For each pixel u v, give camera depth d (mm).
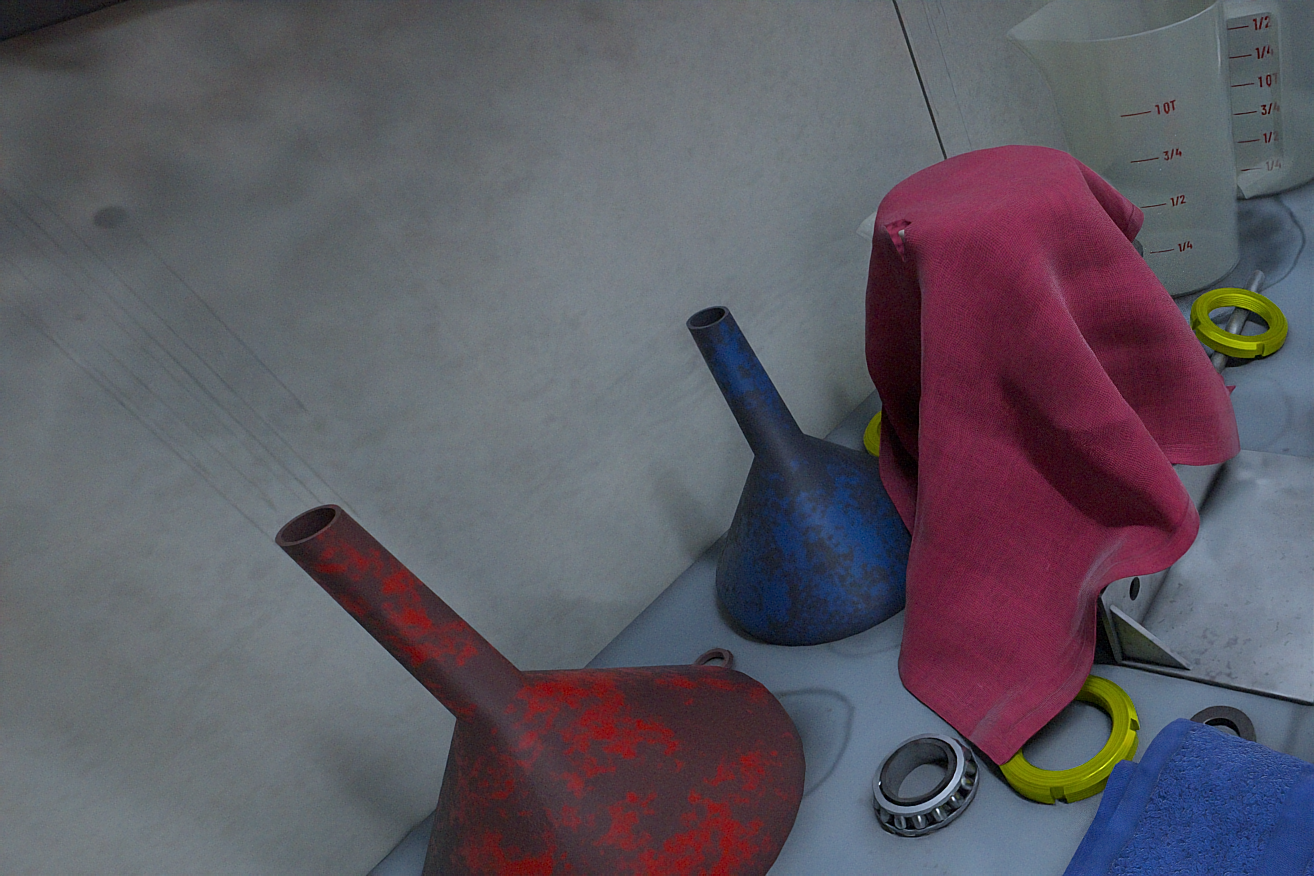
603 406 472
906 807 382
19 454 305
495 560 441
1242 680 414
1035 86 720
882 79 588
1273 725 400
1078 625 422
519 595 454
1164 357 440
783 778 398
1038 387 400
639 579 508
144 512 333
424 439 406
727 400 433
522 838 344
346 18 356
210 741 362
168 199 323
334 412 376
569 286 446
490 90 402
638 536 503
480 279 413
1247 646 427
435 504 414
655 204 475
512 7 403
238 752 370
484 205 408
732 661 468
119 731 339
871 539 468
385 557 303
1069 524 435
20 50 289
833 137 564
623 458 487
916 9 601
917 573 432
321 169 358
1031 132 726
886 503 478
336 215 364
